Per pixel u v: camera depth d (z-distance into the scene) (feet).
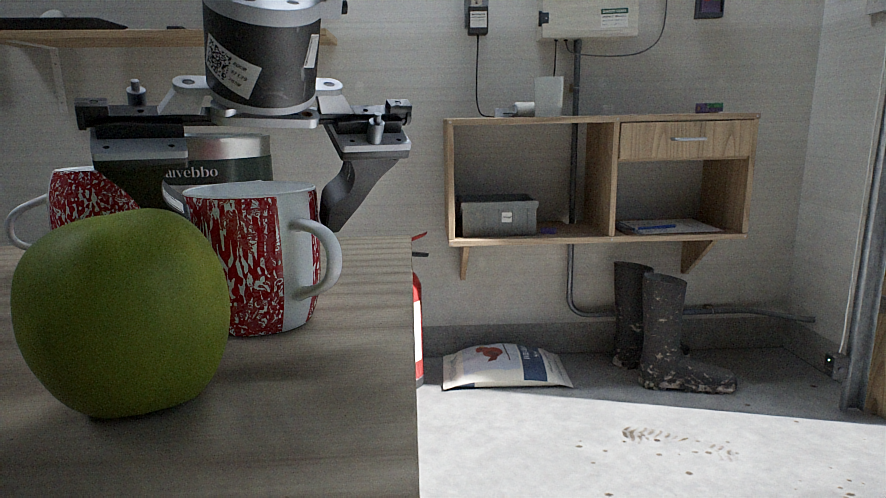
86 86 6.470
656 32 6.554
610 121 5.782
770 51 6.644
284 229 1.225
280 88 0.983
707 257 7.159
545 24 6.169
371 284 1.654
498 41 6.515
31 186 6.688
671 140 5.829
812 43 6.642
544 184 6.889
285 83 0.983
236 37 0.921
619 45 6.571
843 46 6.286
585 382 6.560
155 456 0.835
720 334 7.391
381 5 6.389
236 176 1.633
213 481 0.775
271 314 1.255
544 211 6.961
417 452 0.840
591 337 7.339
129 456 0.837
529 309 7.228
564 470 4.967
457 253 7.037
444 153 6.524
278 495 0.744
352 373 1.088
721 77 6.688
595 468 4.988
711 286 7.244
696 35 6.577
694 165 6.902
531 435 5.508
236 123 1.016
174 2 6.312
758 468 4.959
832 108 6.467
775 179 6.974
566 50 6.562
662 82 6.677
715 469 4.953
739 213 6.141
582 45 6.556
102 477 0.790
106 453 0.846
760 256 7.180
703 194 6.904
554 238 6.027
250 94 0.977
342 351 1.190
